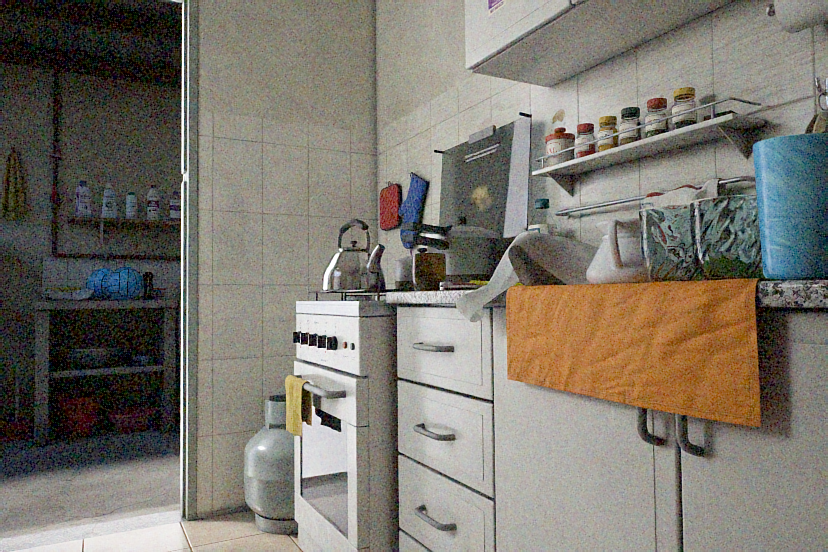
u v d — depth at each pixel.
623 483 0.837
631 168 1.463
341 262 1.791
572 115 1.645
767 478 0.659
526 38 1.397
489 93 1.991
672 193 1.274
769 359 0.658
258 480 2.184
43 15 3.489
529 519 1.016
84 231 4.190
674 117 1.263
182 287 2.424
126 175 4.328
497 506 1.098
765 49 1.173
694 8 1.258
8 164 3.959
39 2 3.474
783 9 1.030
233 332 2.446
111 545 2.111
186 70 2.445
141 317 4.341
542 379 0.946
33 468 3.092
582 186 1.609
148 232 4.383
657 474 0.789
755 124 1.159
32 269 4.038
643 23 1.325
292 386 1.709
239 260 2.467
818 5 0.988
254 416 2.473
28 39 3.922
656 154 1.398
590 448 0.893
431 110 2.332
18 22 3.787
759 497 0.667
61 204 4.131
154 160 4.420
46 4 3.490
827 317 0.608
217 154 2.442
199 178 2.405
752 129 1.195
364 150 2.750
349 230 2.701
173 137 4.488
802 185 0.628
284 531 2.193
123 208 4.311
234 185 2.469
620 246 0.900
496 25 1.466
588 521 0.895
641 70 1.438
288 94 2.591
